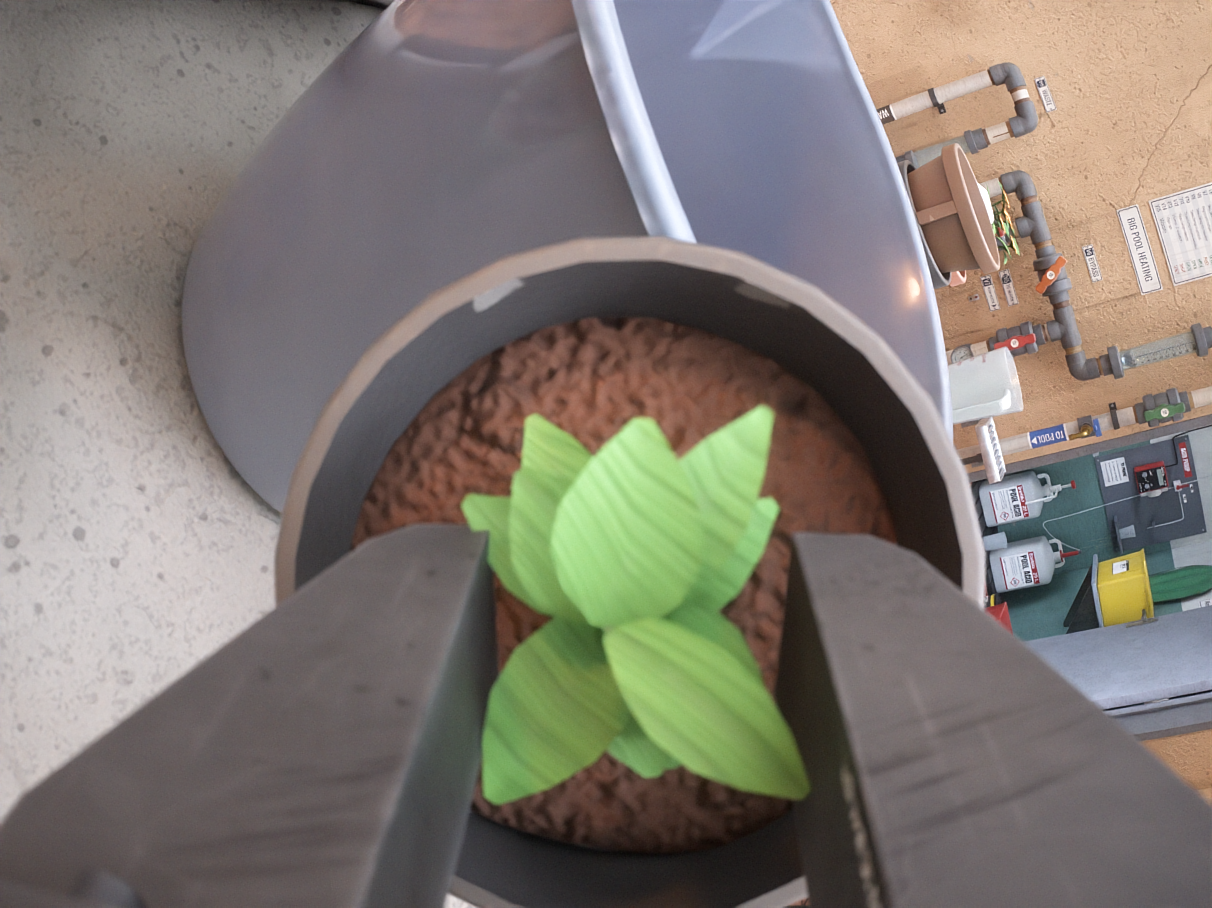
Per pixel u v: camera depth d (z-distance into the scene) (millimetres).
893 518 140
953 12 2513
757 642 134
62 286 357
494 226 249
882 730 79
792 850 128
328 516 137
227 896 60
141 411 380
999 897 59
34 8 360
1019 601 4992
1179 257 2300
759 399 141
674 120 479
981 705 81
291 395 335
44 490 333
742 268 129
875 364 126
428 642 93
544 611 117
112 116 392
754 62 449
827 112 455
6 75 345
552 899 127
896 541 140
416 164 264
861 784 72
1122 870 60
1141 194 2330
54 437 342
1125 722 2682
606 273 134
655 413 139
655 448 95
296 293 313
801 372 142
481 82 245
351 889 62
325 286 301
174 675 363
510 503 117
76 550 340
